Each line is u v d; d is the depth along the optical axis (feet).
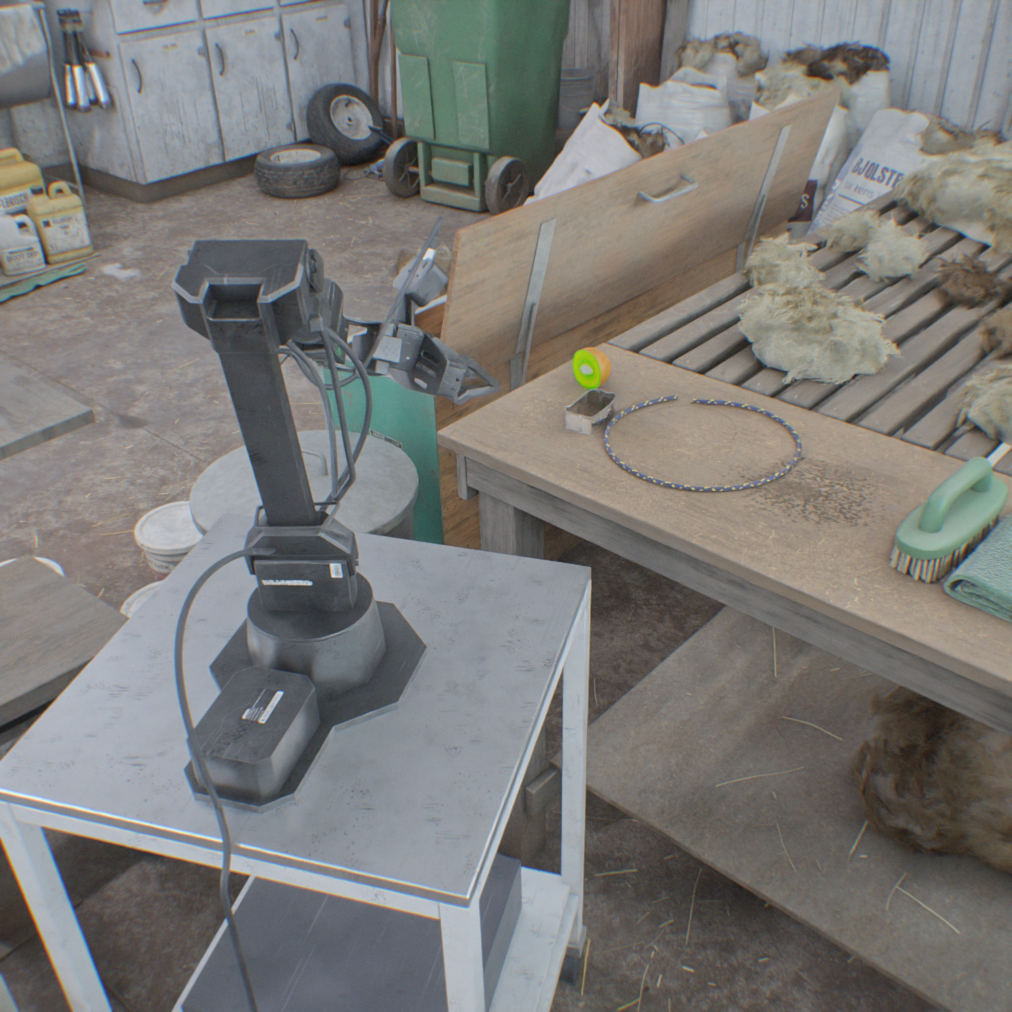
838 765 5.668
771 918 5.676
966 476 3.633
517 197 15.137
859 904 4.962
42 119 16.298
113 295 13.097
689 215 7.465
